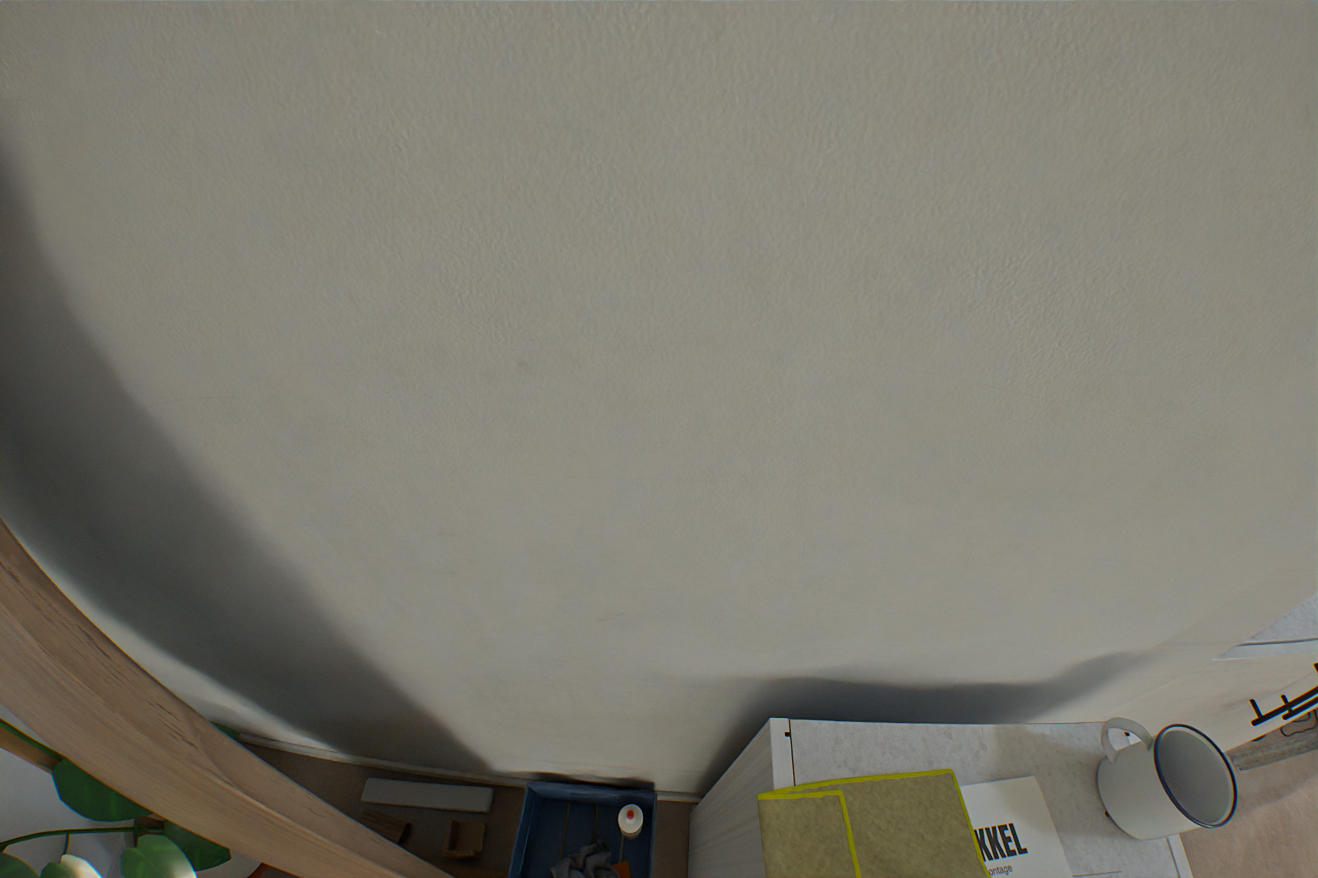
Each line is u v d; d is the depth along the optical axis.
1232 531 0.263
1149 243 0.146
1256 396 0.188
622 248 0.161
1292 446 0.208
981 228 0.149
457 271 0.168
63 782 0.464
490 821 0.982
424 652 0.453
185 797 0.327
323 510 0.283
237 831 0.422
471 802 0.980
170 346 0.194
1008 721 0.559
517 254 0.163
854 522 0.267
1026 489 0.241
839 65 0.120
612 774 0.889
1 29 0.092
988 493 0.245
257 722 0.844
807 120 0.130
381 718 0.684
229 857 0.703
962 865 0.333
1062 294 0.163
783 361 0.192
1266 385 0.183
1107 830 0.353
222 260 0.164
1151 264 0.152
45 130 0.118
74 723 0.232
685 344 0.188
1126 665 0.424
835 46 0.117
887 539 0.278
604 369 0.198
